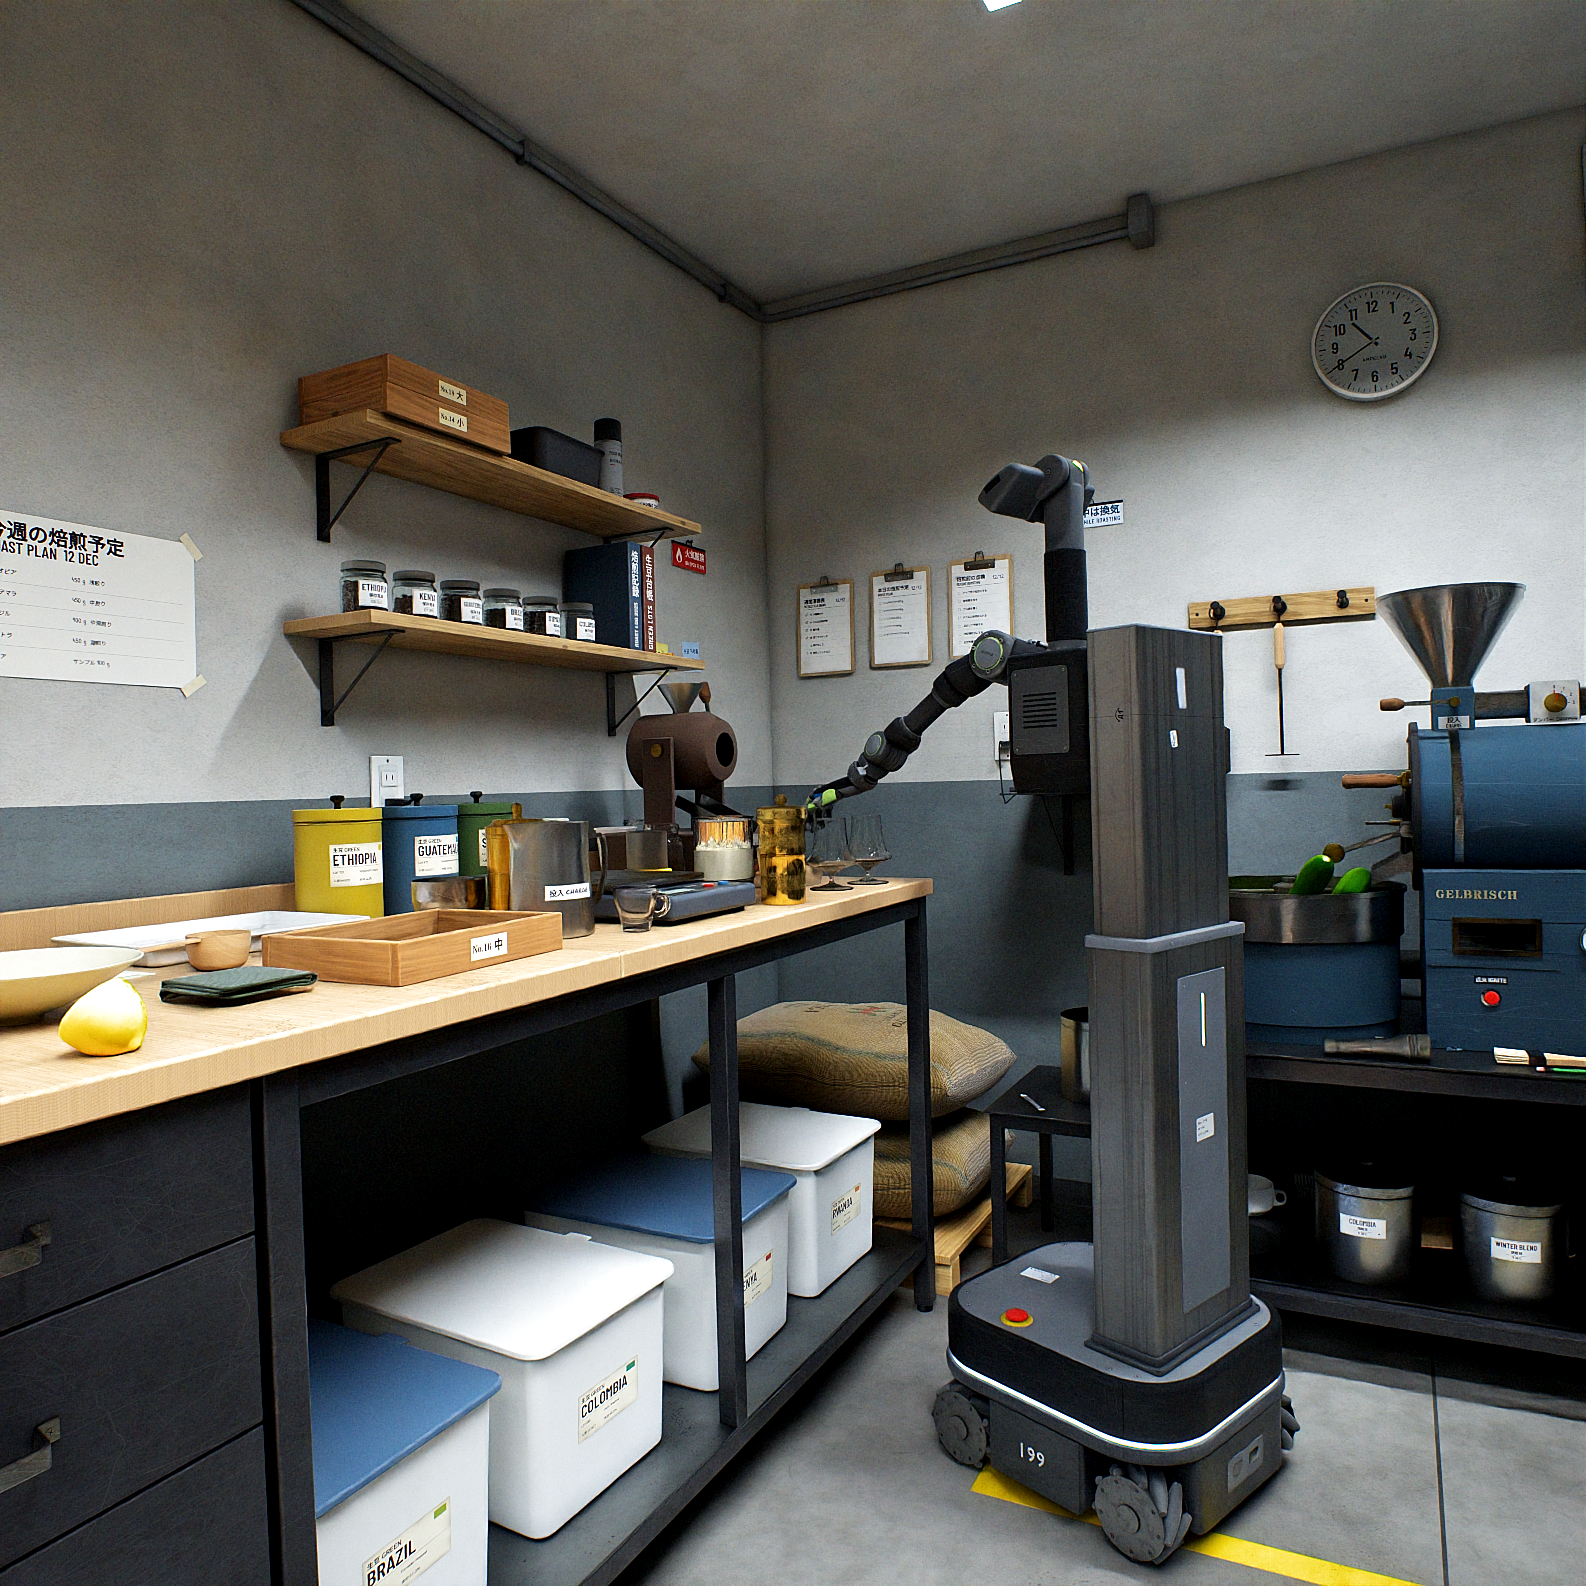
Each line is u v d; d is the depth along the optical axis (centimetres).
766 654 312.0
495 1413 134.5
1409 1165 239.7
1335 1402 183.1
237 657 167.9
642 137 229.4
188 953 124.4
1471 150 231.8
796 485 308.8
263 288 172.9
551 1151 227.8
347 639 180.3
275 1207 91.9
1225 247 255.4
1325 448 246.2
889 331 295.2
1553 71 211.2
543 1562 128.8
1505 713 202.0
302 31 179.7
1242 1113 165.3
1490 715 203.3
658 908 155.6
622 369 255.7
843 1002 303.7
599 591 230.1
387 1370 126.5
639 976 140.0
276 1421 91.4
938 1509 159.5
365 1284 149.3
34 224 142.5
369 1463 108.6
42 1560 74.6
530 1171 222.1
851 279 298.4
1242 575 254.7
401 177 198.2
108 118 151.2
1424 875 194.5
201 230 163.6
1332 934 197.8
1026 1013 279.7
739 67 207.4
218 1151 87.6
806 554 307.6
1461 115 226.1
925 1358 202.4
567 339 238.5
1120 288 266.8
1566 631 225.3
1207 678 163.6
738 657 298.5
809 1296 195.2
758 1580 145.8
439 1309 141.6
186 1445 84.2
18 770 140.0
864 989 300.7
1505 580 230.3
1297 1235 216.4
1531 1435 171.1
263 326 172.8
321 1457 109.7
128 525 153.3
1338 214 244.1
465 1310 141.2
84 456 148.1
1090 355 270.4
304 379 175.6
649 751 219.0
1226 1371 150.8
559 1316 139.1
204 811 162.5
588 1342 139.0
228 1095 88.5
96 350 149.6
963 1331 167.3
